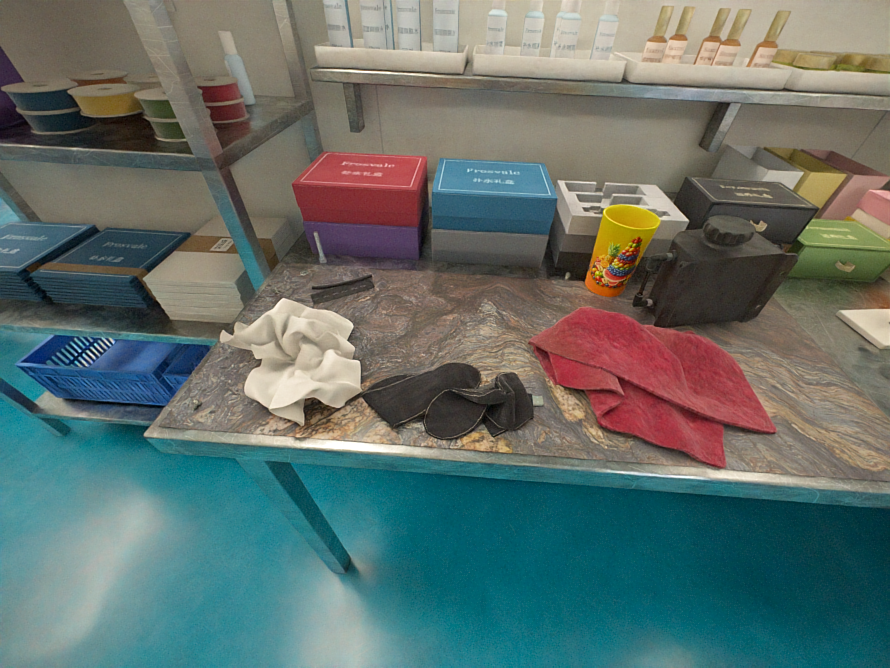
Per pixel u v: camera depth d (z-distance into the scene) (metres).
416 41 0.635
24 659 0.811
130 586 0.915
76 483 1.096
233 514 1.046
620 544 1.022
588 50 0.727
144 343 1.317
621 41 0.734
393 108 0.844
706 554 1.011
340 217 0.603
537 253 0.623
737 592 0.948
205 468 1.143
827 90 0.623
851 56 0.666
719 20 0.647
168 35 0.441
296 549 0.987
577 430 0.405
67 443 1.189
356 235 0.621
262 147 0.925
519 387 0.422
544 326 0.531
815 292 0.620
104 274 0.841
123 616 0.871
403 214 0.594
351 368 0.435
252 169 0.966
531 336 0.514
